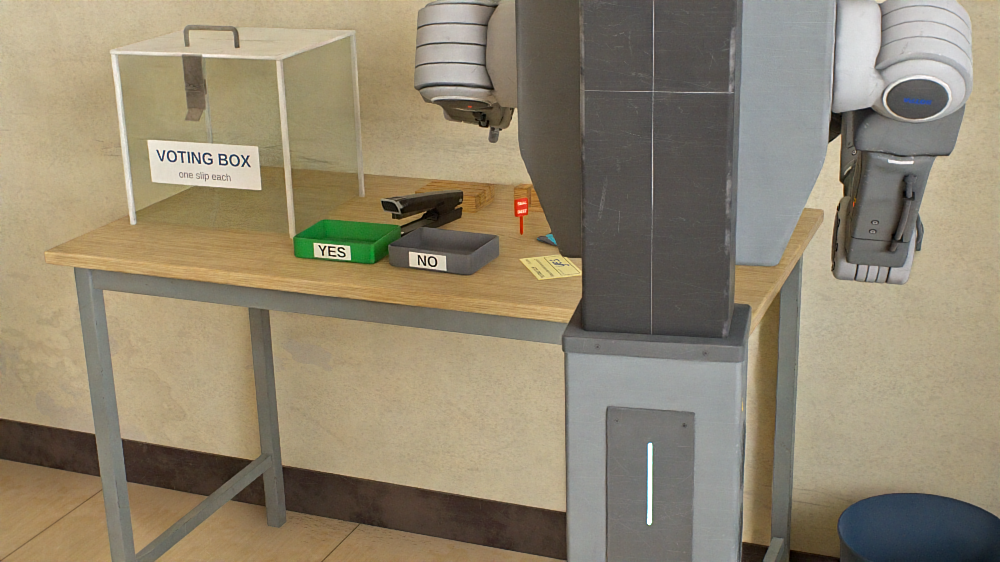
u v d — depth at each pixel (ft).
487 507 8.875
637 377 4.106
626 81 3.886
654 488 4.200
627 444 4.174
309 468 9.350
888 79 4.276
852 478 7.899
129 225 7.485
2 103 9.390
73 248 7.109
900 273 5.207
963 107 4.379
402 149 8.346
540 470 8.668
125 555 7.687
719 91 3.836
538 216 7.440
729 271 4.006
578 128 4.315
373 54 8.225
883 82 4.290
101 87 9.041
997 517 7.205
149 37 8.783
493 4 4.626
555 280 6.423
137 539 9.175
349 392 9.036
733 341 4.036
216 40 7.412
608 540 4.291
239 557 8.917
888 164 4.634
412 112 8.245
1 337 10.048
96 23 8.903
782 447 7.717
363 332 8.852
